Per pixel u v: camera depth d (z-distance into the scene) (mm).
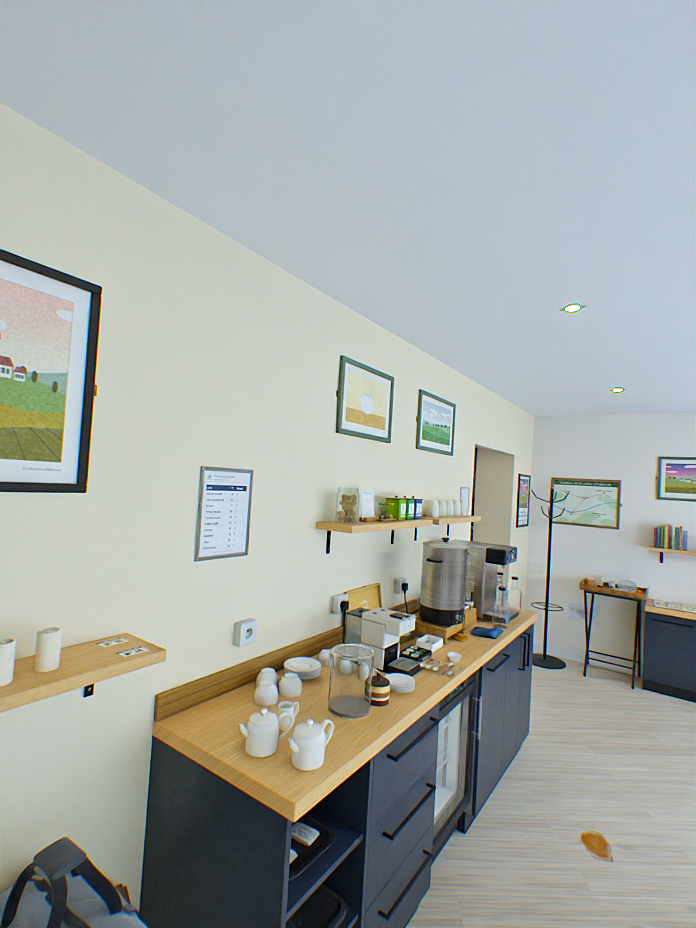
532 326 2382
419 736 1669
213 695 1652
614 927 1861
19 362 1147
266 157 1242
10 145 1129
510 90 990
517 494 4744
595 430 4830
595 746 3187
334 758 1339
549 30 858
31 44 952
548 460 5073
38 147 1177
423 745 1778
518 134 1110
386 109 1059
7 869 1172
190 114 1109
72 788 1292
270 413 1865
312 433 2082
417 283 1956
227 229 1617
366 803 1465
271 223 1562
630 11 817
